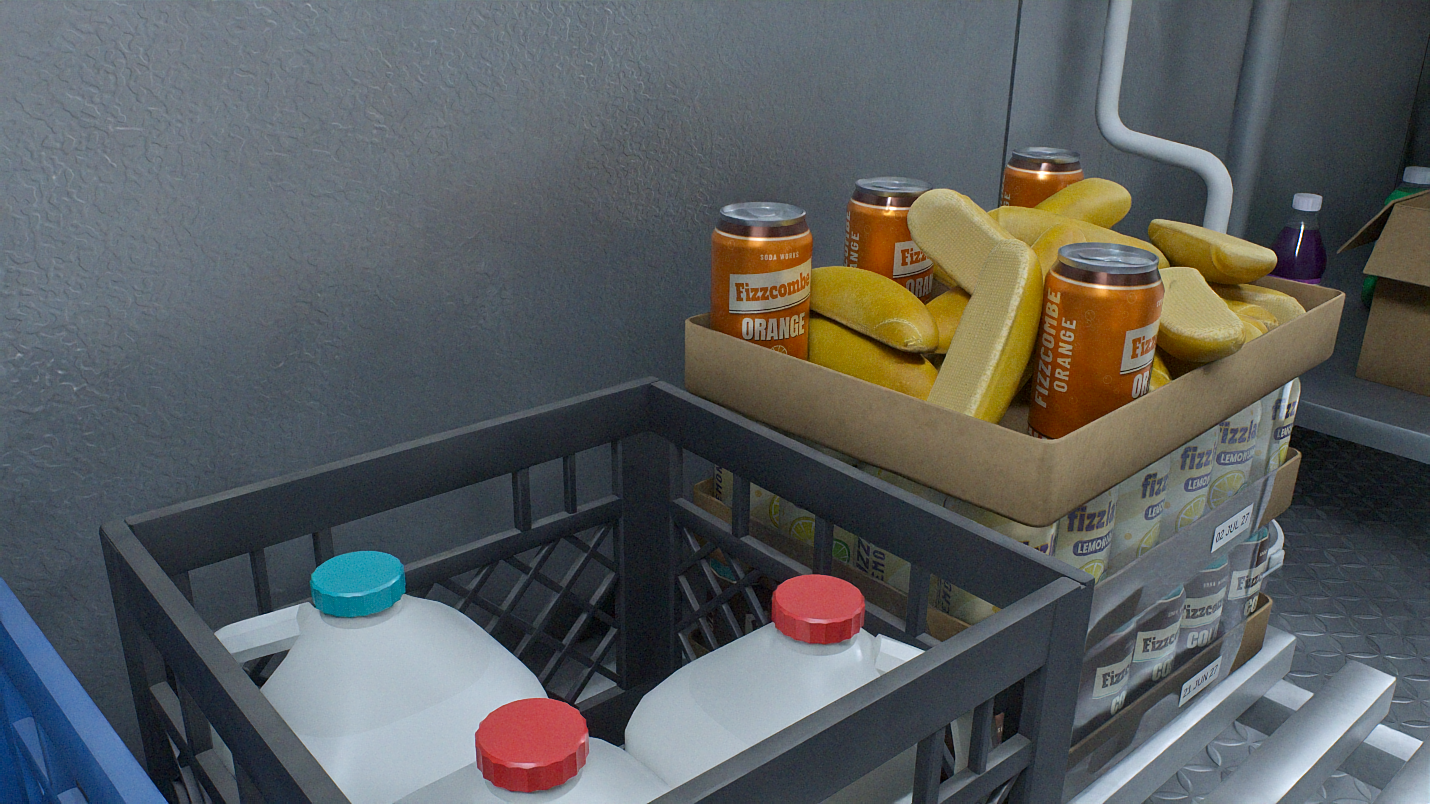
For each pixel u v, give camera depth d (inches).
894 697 17.63
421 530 33.00
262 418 28.83
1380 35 69.52
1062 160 37.59
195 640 18.49
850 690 20.81
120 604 22.04
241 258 27.34
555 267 33.53
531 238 32.69
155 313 26.38
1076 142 50.29
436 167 30.08
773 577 27.44
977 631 19.10
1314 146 67.60
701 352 30.48
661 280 36.42
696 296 37.64
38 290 24.63
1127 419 25.76
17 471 25.37
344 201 28.66
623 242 34.96
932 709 18.46
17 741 21.16
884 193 32.33
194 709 20.18
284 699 21.15
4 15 22.83
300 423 29.56
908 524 23.57
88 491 26.50
